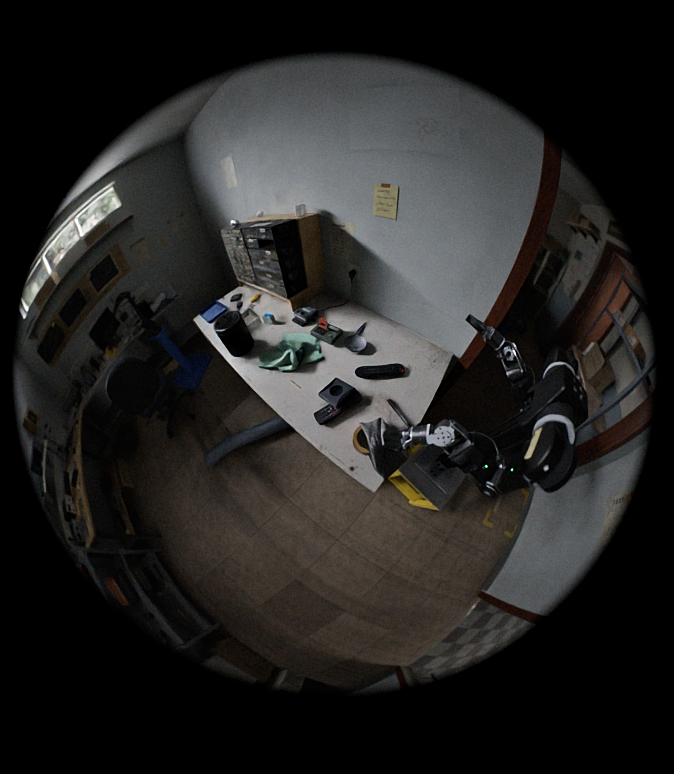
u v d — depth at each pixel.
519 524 0.717
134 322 1.299
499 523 0.807
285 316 1.038
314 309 0.986
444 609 0.461
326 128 0.328
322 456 1.300
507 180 0.186
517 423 0.326
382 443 0.569
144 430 1.391
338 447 0.626
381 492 1.127
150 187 0.627
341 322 0.979
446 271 0.604
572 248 0.780
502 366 1.643
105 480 0.701
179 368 1.864
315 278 1.033
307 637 0.408
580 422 0.141
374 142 0.330
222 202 1.053
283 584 0.734
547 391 0.228
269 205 0.868
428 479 0.758
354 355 0.849
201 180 0.905
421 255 0.629
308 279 0.995
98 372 0.907
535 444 0.191
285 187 0.704
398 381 0.761
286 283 0.907
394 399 0.717
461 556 0.739
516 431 0.333
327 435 0.652
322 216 0.760
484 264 0.471
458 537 0.841
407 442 0.461
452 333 0.783
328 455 0.612
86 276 0.528
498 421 1.308
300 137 0.400
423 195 0.429
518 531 0.670
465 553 0.745
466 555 0.732
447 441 0.398
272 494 1.143
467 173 0.263
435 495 0.708
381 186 0.486
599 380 0.393
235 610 0.508
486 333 0.477
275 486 1.179
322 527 1.008
